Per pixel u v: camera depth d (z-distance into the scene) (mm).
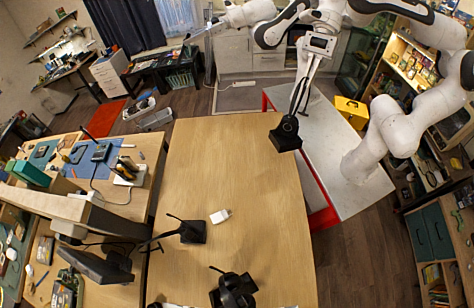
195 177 690
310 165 775
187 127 859
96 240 532
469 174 527
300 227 537
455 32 187
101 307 373
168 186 674
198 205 619
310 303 383
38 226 549
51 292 366
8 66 1355
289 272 454
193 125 863
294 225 543
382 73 1298
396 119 398
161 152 756
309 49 446
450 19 184
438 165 842
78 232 388
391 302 684
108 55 1911
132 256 501
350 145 794
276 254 494
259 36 512
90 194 458
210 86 2313
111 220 392
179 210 612
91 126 2122
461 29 173
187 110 2055
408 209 1076
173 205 625
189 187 665
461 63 204
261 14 510
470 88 208
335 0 340
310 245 496
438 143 662
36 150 904
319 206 1021
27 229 521
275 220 562
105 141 811
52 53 1835
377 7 254
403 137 368
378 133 503
